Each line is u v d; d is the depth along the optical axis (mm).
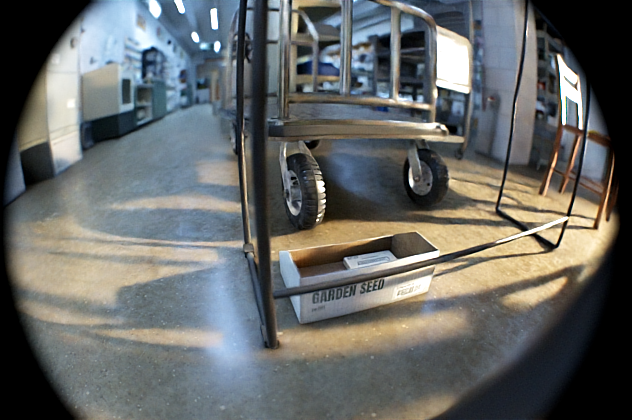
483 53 1736
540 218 882
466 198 1036
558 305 430
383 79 1837
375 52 1809
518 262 605
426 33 1266
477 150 2152
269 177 1179
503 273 567
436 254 484
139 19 3971
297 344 412
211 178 1169
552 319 59
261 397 319
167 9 5286
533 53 1464
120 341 364
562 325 50
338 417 293
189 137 2313
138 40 4268
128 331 389
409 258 463
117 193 1015
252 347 401
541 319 406
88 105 2496
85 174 1358
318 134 653
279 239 712
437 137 832
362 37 8718
